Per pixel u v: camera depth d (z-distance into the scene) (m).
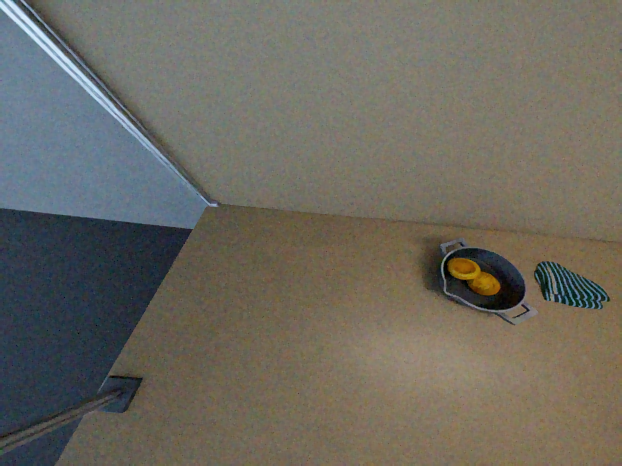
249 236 0.572
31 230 1.353
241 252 0.546
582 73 0.232
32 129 0.637
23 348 1.017
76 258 1.270
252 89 0.285
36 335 1.048
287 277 0.516
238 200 0.599
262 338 0.443
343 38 0.222
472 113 0.288
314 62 0.246
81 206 1.228
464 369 0.432
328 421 0.378
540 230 0.603
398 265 0.550
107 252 1.301
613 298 0.533
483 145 0.337
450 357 0.442
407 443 0.368
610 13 0.187
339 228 0.602
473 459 0.361
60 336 1.051
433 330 0.469
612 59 0.218
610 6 0.184
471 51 0.223
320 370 0.418
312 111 0.308
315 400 0.392
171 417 0.369
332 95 0.282
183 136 0.380
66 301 1.139
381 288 0.514
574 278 0.544
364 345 0.446
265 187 0.519
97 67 0.276
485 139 0.326
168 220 1.300
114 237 1.358
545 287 0.532
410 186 0.460
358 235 0.593
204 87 0.288
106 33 0.238
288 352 0.431
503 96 0.263
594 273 0.568
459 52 0.225
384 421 0.382
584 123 0.287
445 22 0.203
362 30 0.215
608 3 0.182
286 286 0.504
